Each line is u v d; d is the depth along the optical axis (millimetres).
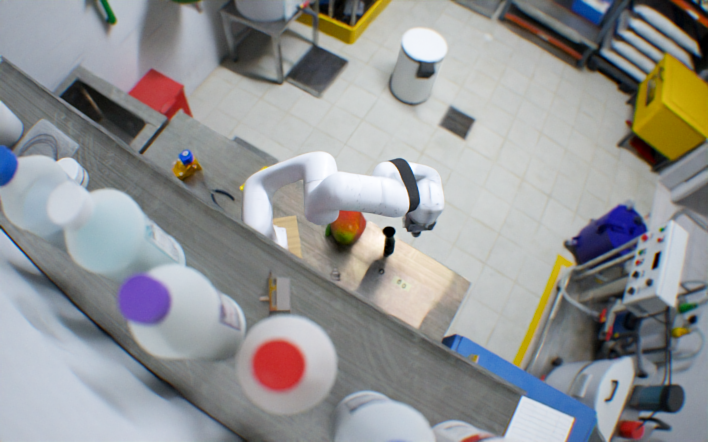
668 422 1280
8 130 576
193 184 1348
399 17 2811
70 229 321
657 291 1172
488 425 481
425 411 488
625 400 1280
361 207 850
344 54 2654
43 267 532
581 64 2726
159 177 590
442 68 2649
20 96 643
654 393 1139
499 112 2541
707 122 1931
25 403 206
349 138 2419
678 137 2058
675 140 2092
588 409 1061
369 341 519
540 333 2043
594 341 1867
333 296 539
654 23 2123
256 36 2694
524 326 2056
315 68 2555
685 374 1344
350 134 2429
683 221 2323
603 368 1377
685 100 1969
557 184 2371
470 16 2863
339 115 2475
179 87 1974
